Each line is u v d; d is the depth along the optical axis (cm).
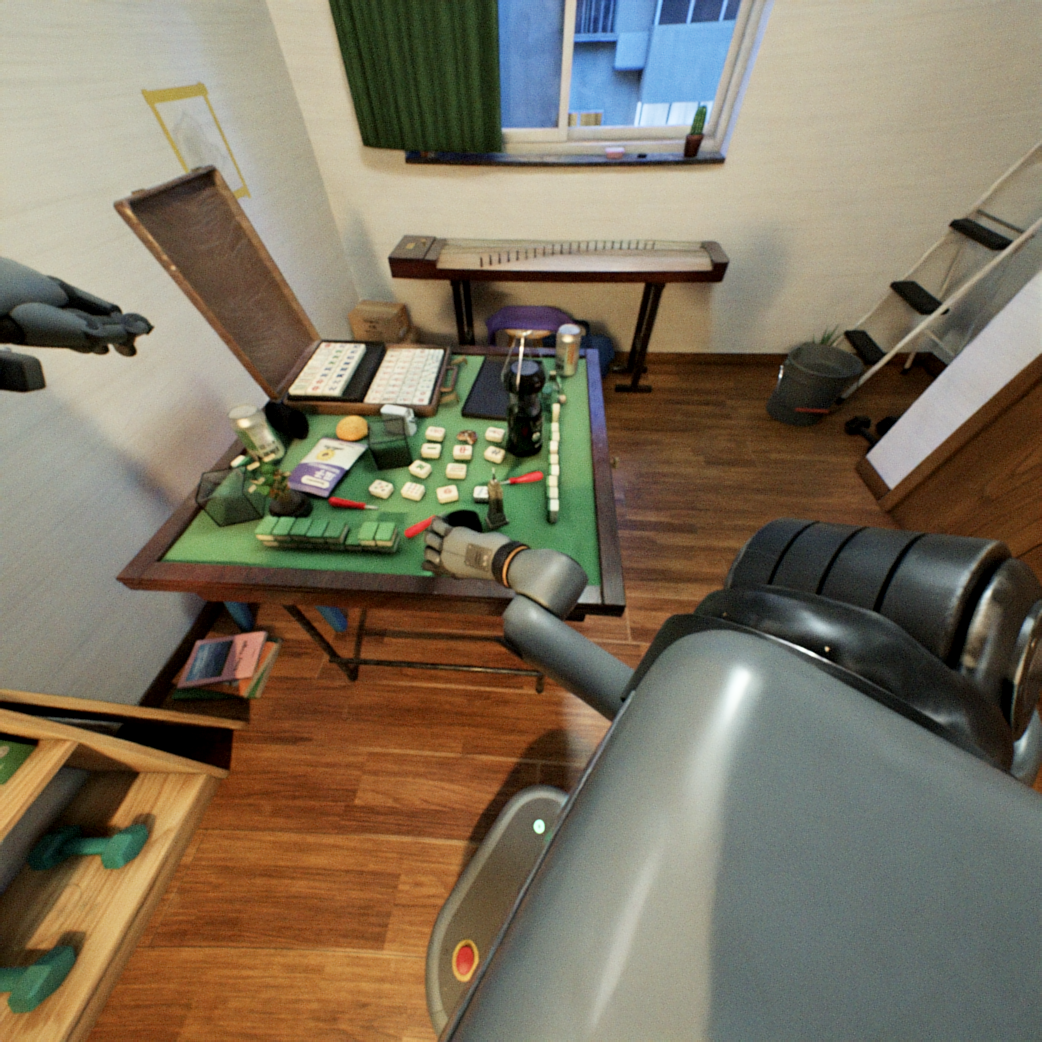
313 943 98.7
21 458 96.9
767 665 12.5
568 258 201.4
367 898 103.0
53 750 79.9
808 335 249.9
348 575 71.5
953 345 242.8
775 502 187.7
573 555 75.6
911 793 10.4
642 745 11.9
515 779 117.9
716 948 8.7
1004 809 10.4
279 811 114.1
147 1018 93.7
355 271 239.2
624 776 11.4
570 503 84.2
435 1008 75.8
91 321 33.5
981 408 148.9
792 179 198.6
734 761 10.8
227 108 152.0
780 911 9.0
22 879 101.2
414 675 137.0
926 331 233.9
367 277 241.0
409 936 98.9
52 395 101.8
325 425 101.4
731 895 9.2
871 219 208.8
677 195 204.1
